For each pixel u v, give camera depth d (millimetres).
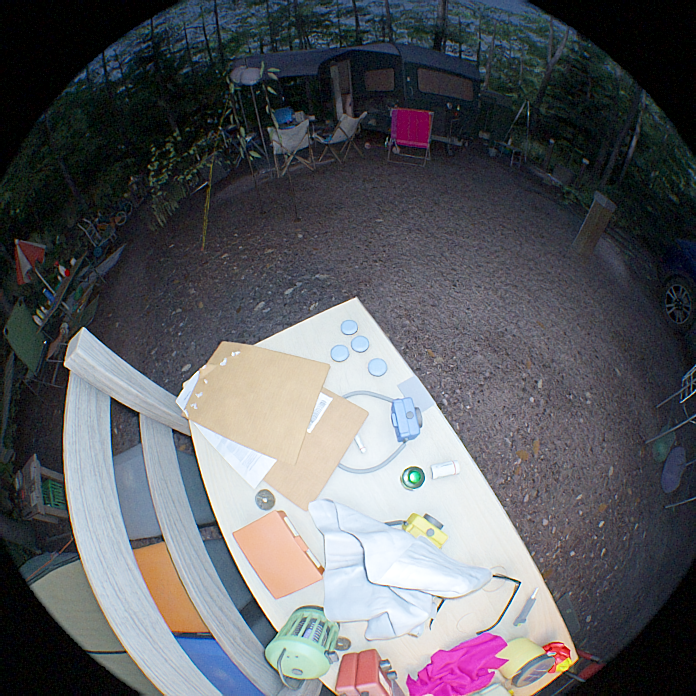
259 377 483
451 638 206
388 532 275
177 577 334
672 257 918
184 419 520
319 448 405
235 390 471
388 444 412
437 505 352
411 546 257
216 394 469
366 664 162
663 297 1283
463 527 326
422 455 398
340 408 436
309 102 6331
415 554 240
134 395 366
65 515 631
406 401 397
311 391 460
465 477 370
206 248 2037
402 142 2692
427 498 360
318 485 377
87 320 1767
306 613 238
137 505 425
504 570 268
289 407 447
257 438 420
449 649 190
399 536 271
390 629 189
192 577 270
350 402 441
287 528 314
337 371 489
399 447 392
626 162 2961
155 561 346
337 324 546
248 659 177
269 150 4337
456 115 2681
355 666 160
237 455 407
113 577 114
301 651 139
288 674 109
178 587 318
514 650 128
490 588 254
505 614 212
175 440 1108
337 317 556
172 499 376
